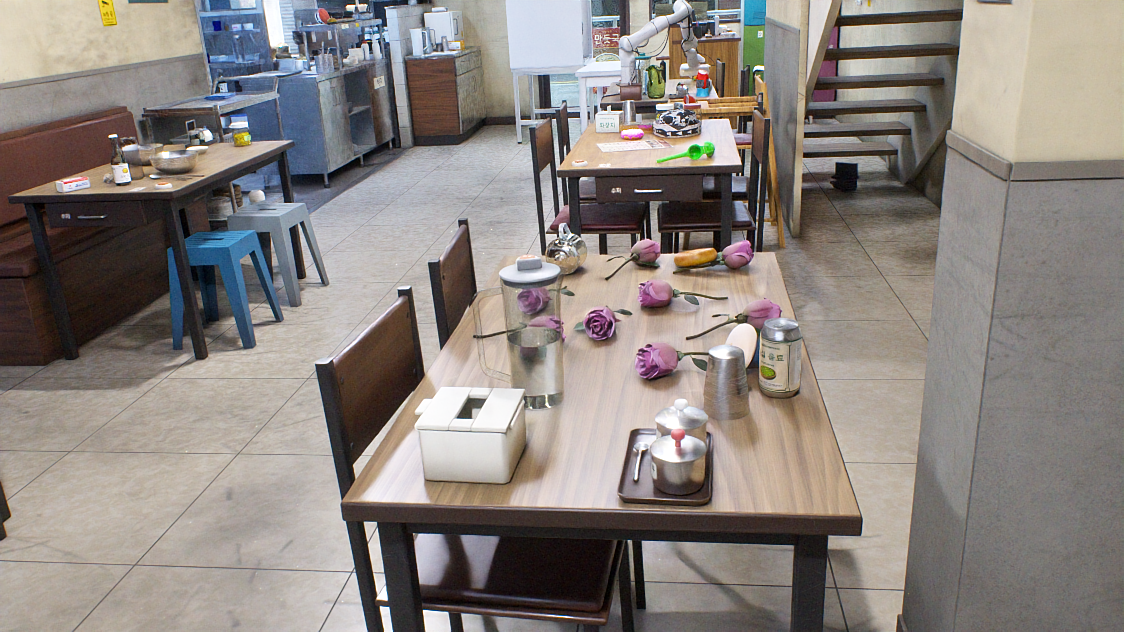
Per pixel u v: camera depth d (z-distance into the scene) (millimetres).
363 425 1474
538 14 8076
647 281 1917
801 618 1242
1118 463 1393
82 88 4603
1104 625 1497
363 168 7754
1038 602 1497
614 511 1182
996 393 1378
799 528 1153
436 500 1226
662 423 1274
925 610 1707
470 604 1453
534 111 9202
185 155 3900
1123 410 1362
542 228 3675
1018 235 1290
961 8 4955
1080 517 1433
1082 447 1391
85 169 4484
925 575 1705
